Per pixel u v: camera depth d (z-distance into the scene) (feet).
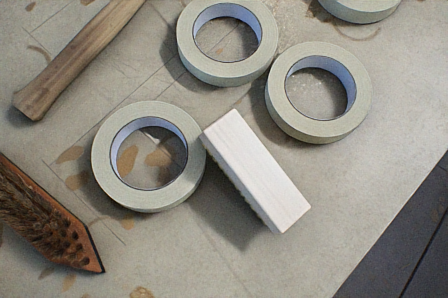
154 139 1.442
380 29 1.632
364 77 1.465
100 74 1.513
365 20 1.610
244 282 1.304
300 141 1.465
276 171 1.244
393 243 4.163
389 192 1.420
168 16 1.605
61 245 1.214
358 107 1.426
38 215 1.288
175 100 1.493
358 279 4.036
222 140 1.221
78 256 1.261
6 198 1.247
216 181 1.405
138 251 1.320
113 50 1.547
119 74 1.516
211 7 1.535
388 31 1.630
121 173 1.397
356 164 1.447
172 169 1.411
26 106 1.372
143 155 1.422
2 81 1.486
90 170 1.397
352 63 1.481
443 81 1.570
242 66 1.456
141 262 1.309
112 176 1.314
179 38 1.481
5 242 1.309
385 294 4.002
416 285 4.042
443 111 1.529
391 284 4.035
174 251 1.325
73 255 1.228
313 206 1.392
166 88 1.507
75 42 1.445
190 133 1.373
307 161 1.442
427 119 1.515
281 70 1.459
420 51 1.608
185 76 1.526
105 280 1.287
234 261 1.323
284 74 1.454
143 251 1.320
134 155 1.420
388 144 1.477
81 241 1.276
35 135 1.427
